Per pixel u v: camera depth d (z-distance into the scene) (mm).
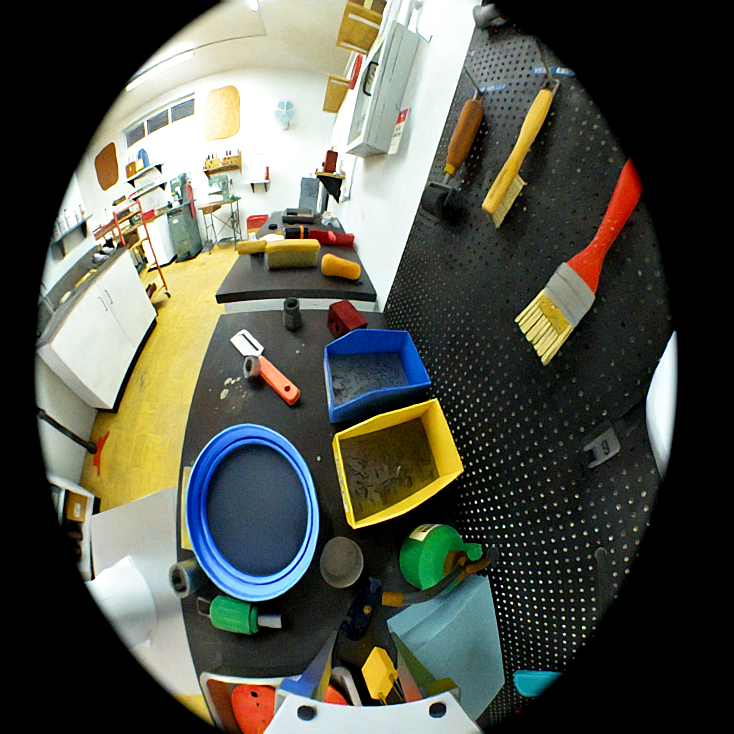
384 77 161
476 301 172
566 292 56
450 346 225
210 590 71
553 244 65
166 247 1409
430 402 219
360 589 127
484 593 80
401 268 336
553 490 69
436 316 250
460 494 192
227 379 231
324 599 113
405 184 310
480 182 122
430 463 219
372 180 482
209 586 74
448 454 198
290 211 884
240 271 406
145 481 411
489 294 157
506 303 131
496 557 88
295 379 270
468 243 168
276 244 403
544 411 91
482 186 121
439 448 216
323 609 105
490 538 125
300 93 980
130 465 376
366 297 489
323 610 105
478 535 144
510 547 94
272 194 2085
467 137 98
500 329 143
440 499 212
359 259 620
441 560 112
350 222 787
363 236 616
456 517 191
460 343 205
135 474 379
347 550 153
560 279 59
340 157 1009
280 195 2150
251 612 70
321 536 159
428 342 274
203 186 1396
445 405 237
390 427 238
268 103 945
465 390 199
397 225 374
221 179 1351
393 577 141
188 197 1240
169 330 1043
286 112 1065
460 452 202
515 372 126
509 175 73
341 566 140
